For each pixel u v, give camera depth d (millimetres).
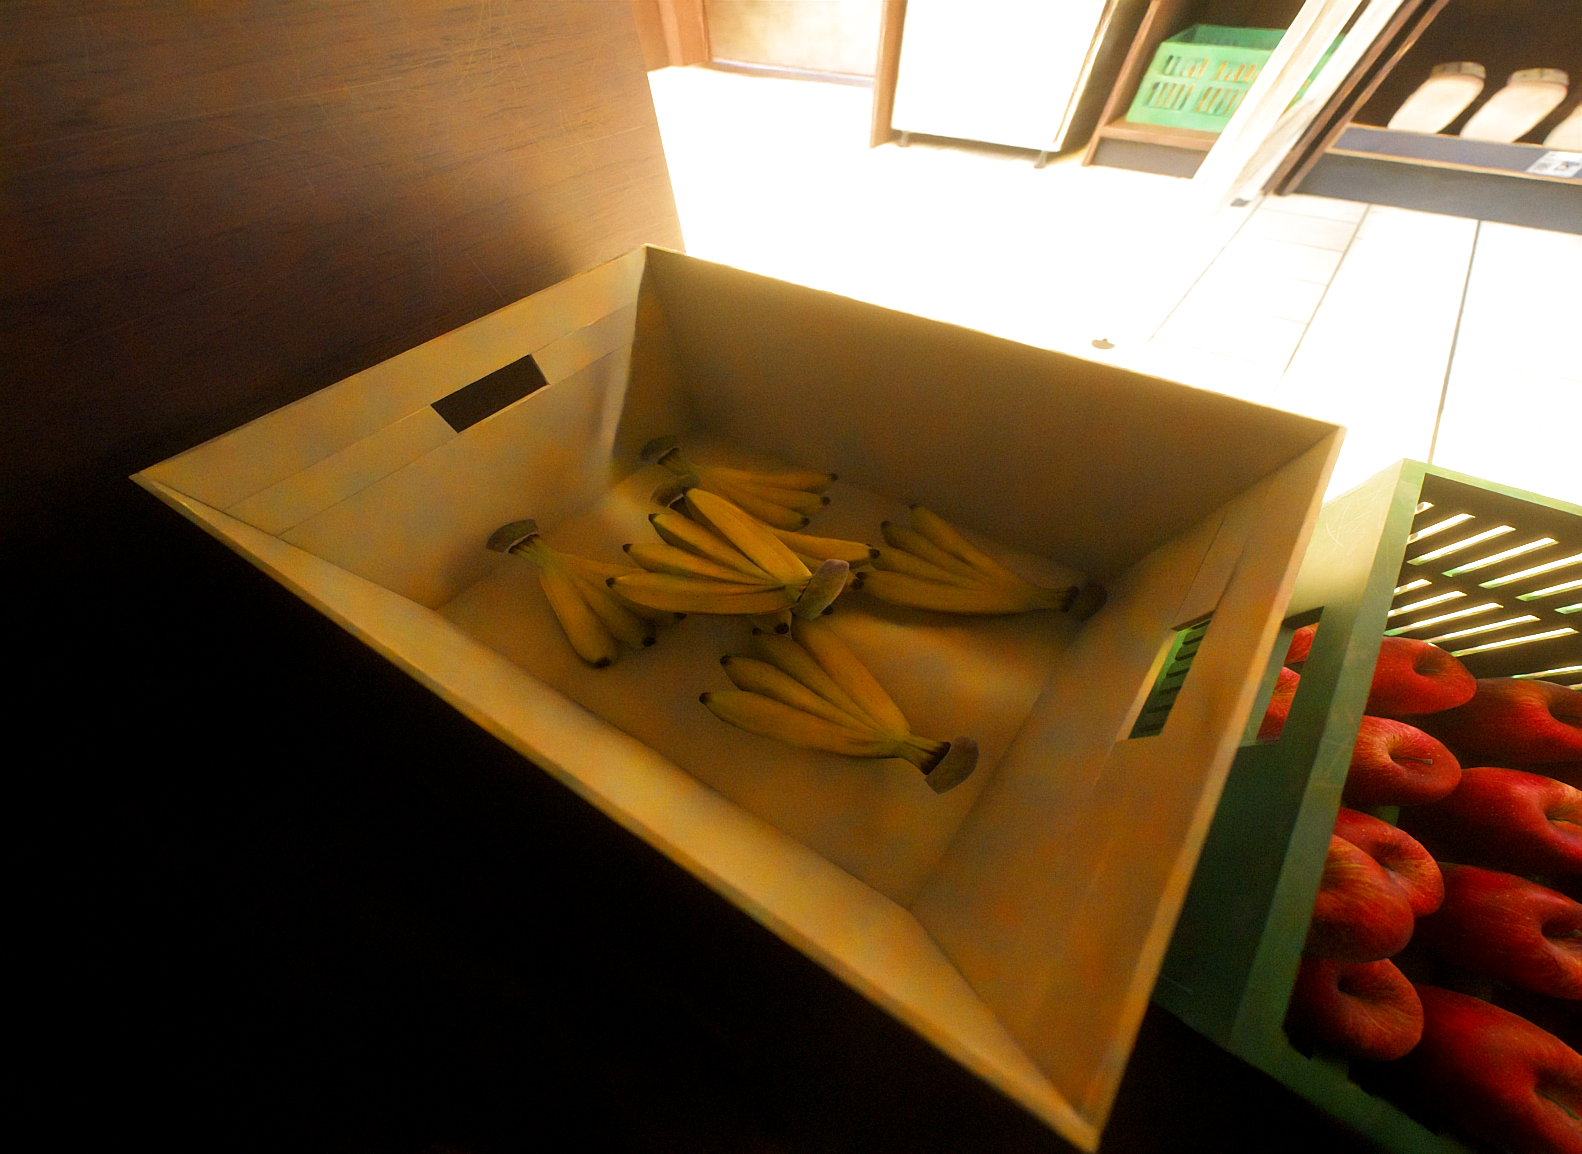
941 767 319
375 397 323
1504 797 310
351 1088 290
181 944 330
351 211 300
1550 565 618
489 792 381
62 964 325
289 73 253
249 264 282
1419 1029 247
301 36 249
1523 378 830
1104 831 200
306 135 269
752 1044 298
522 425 419
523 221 374
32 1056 288
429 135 306
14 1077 276
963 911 260
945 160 1452
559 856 356
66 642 320
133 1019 309
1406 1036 246
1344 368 853
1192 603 275
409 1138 278
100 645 334
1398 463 307
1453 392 812
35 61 203
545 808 374
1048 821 247
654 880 347
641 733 400
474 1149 276
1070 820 229
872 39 1851
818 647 389
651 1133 278
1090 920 171
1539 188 1091
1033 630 447
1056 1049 146
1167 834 167
